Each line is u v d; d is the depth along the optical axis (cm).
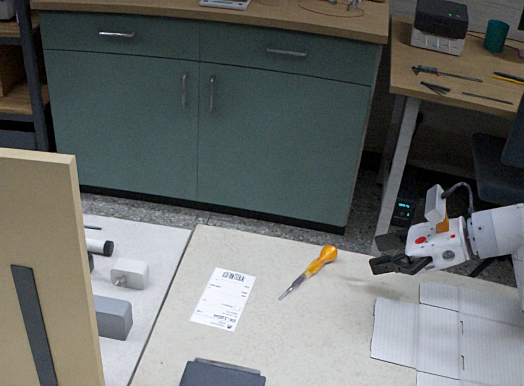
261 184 235.3
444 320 111.1
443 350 106.6
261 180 233.9
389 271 108.4
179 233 130.3
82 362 91.4
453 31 190.6
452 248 100.2
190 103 217.3
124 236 130.0
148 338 113.6
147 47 204.6
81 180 257.0
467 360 105.2
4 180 69.5
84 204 263.8
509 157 179.8
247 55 197.6
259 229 251.4
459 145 255.3
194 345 108.4
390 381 103.0
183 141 230.2
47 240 75.0
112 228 131.8
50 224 72.9
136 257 125.8
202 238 126.1
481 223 97.5
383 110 254.7
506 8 205.2
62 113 234.2
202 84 210.3
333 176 223.6
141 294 119.2
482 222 97.5
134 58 209.1
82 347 88.8
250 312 113.1
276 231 250.6
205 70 205.9
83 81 221.2
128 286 120.0
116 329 110.1
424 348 107.0
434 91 178.0
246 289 116.7
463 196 267.8
